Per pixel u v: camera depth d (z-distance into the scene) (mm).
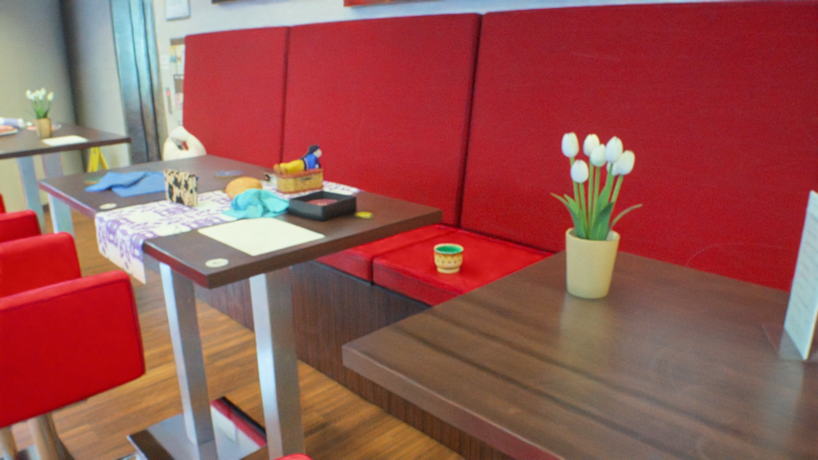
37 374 1140
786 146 1627
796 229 1630
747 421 641
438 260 2032
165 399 2582
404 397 755
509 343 831
